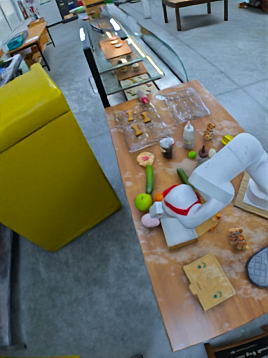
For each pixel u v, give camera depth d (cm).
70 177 135.3
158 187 97.8
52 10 802.8
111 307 126.9
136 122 134.1
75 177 137.9
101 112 300.5
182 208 50.9
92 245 167.1
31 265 159.9
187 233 78.8
